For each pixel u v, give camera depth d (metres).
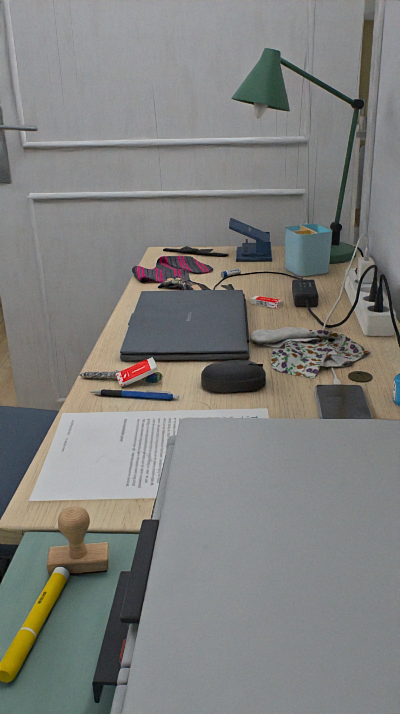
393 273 1.486
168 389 1.032
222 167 1.848
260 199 1.879
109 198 1.898
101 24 1.716
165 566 0.450
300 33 1.703
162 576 0.441
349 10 1.676
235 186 1.868
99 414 0.960
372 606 0.413
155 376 1.043
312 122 1.789
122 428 0.924
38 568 0.673
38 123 1.824
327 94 1.758
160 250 1.788
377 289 1.249
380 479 0.536
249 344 1.186
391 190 1.511
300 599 0.420
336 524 0.486
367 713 0.346
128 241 1.947
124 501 0.772
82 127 1.823
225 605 0.416
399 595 0.421
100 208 1.911
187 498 0.519
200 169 1.853
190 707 0.352
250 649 0.385
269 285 1.490
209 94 1.773
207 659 0.379
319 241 1.516
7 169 1.874
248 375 1.008
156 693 0.360
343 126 1.789
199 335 1.175
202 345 1.134
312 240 1.509
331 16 1.683
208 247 1.804
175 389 1.032
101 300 2.026
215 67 1.745
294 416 0.945
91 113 1.807
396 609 0.410
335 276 1.539
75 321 2.059
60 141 1.839
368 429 0.608
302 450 0.578
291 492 0.523
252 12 1.688
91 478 0.815
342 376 1.059
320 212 1.886
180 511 0.504
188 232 1.928
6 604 0.630
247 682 0.365
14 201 1.915
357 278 1.370
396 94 1.463
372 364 1.097
